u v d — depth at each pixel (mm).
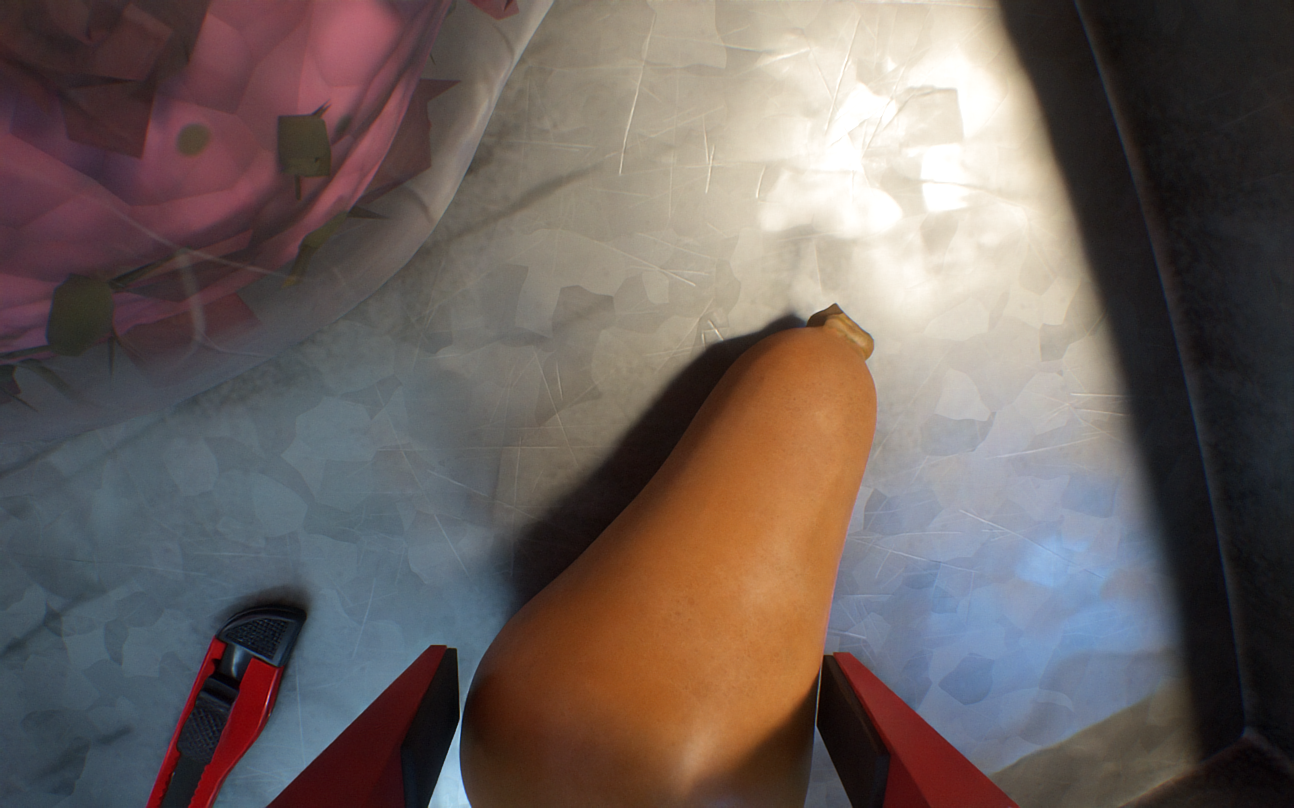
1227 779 193
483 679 135
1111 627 185
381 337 157
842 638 182
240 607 172
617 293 157
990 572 179
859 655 183
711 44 145
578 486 168
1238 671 192
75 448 160
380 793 100
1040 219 157
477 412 162
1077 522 177
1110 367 166
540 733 119
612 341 160
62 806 185
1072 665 188
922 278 159
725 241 155
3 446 159
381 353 158
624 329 159
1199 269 152
